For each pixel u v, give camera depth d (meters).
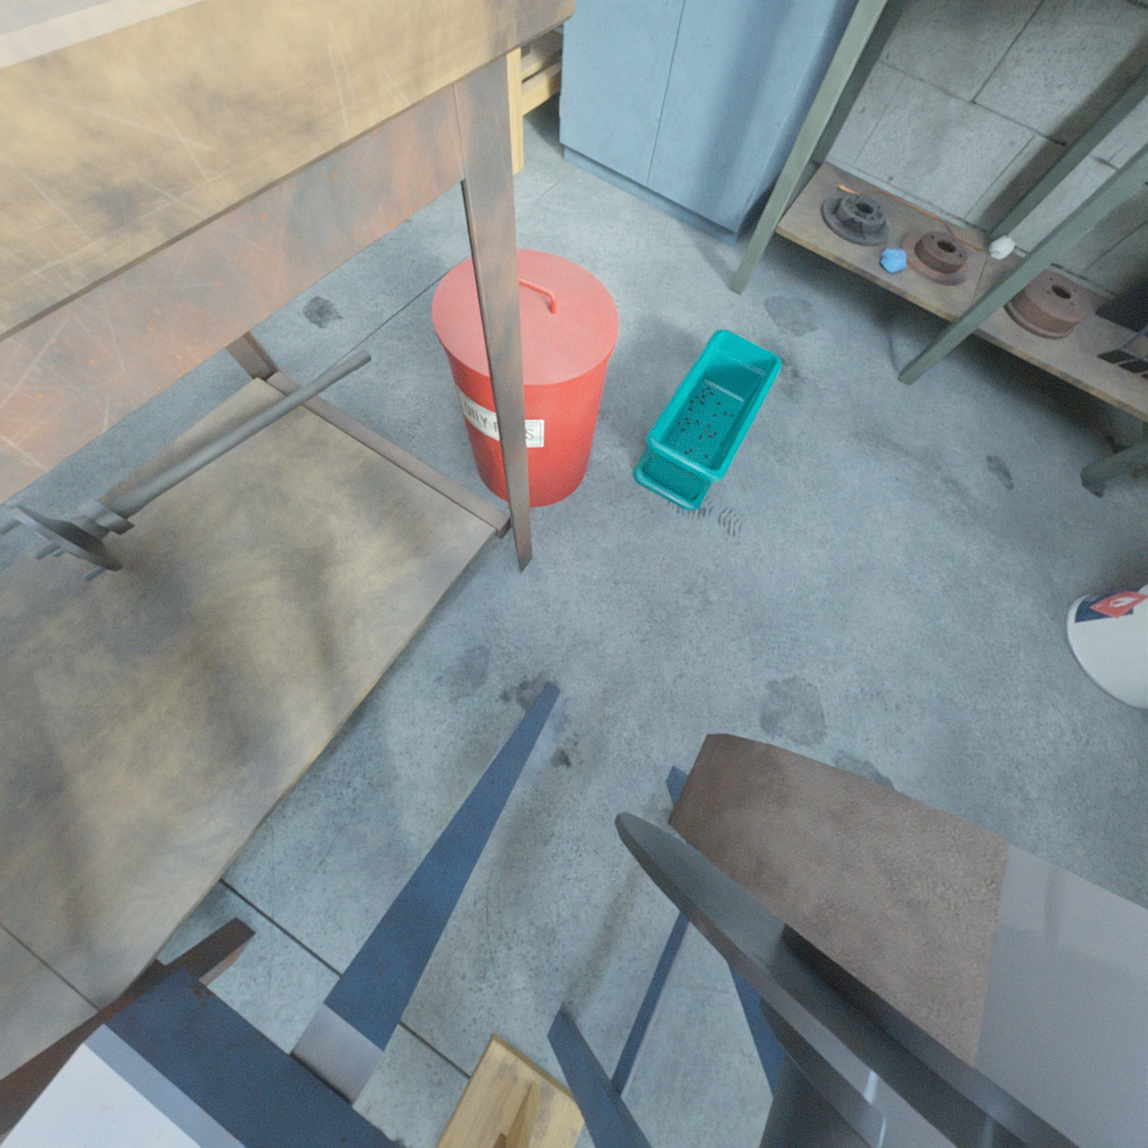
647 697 0.898
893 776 0.900
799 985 0.103
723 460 0.956
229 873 0.712
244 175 0.139
